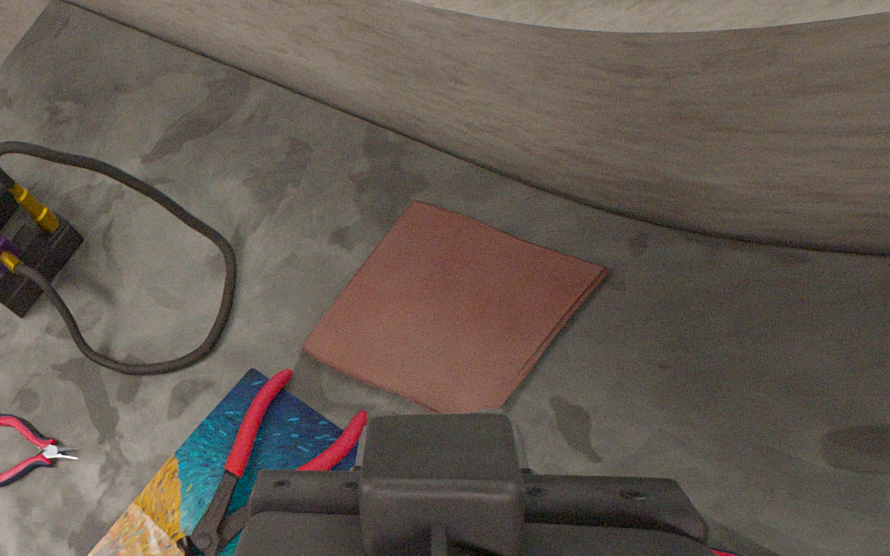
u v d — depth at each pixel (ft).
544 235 1.753
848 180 1.421
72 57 2.855
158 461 2.104
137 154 2.519
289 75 2.230
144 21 2.645
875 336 1.468
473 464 0.506
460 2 1.524
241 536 0.623
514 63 1.534
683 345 1.557
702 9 1.309
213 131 2.377
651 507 0.532
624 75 1.412
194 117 2.437
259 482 0.680
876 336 1.468
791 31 1.259
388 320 1.856
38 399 2.410
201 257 2.248
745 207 1.534
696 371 1.534
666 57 1.351
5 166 2.862
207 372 2.112
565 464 1.586
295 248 2.090
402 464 0.526
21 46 3.046
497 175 1.856
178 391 2.142
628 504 0.539
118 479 2.155
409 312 1.835
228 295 2.121
